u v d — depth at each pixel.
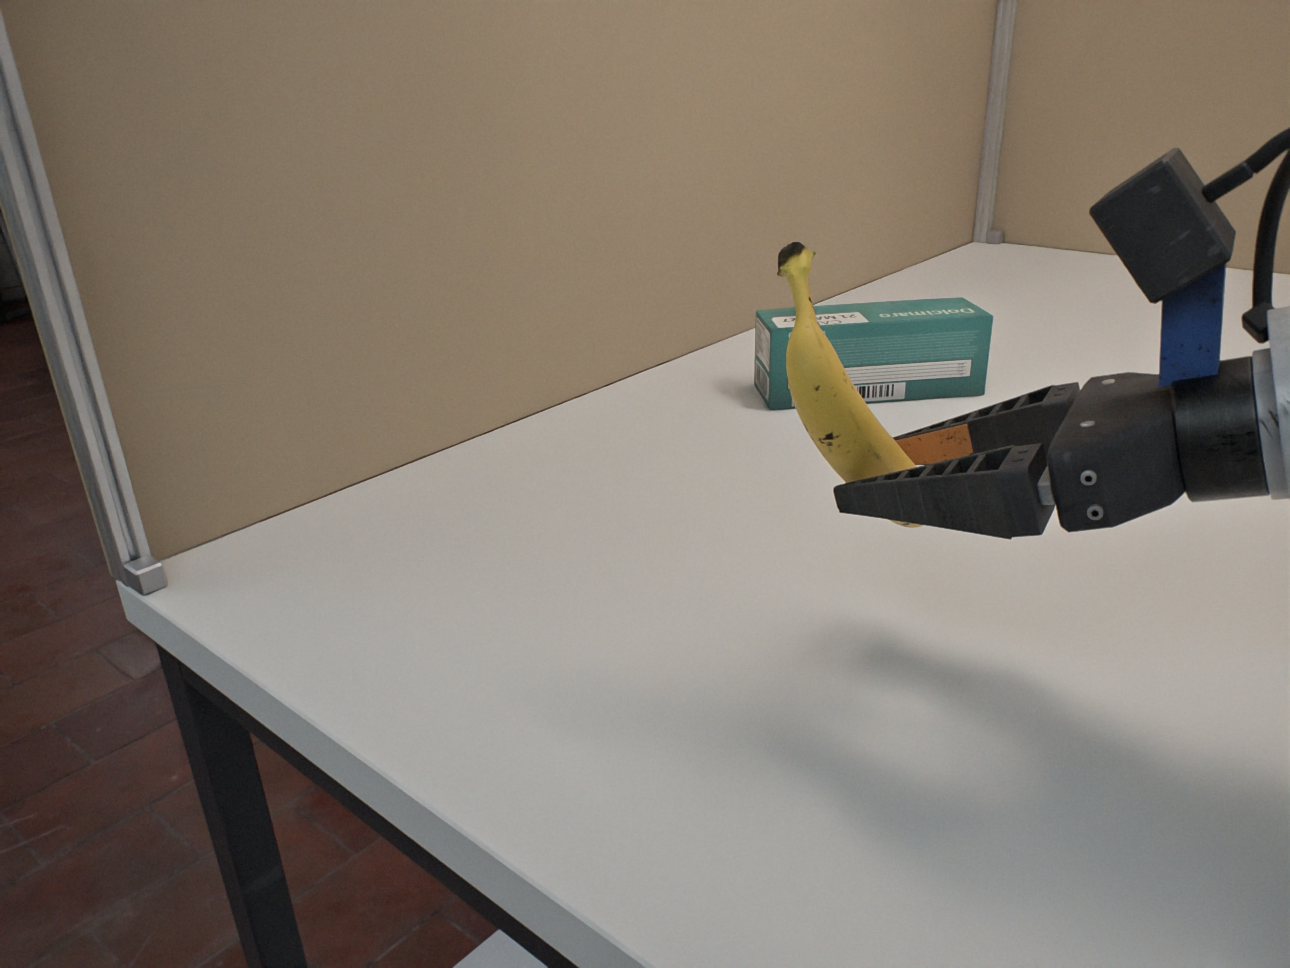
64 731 1.775
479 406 0.873
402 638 0.594
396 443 0.817
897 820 0.447
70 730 1.777
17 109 0.545
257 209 0.680
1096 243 1.425
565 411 0.928
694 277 1.048
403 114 0.744
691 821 0.451
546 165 0.859
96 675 1.927
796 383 0.467
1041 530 0.418
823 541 0.684
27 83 0.562
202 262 0.661
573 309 0.928
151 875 1.463
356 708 0.535
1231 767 0.470
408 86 0.741
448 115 0.773
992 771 0.473
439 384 0.834
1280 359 0.385
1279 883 0.408
